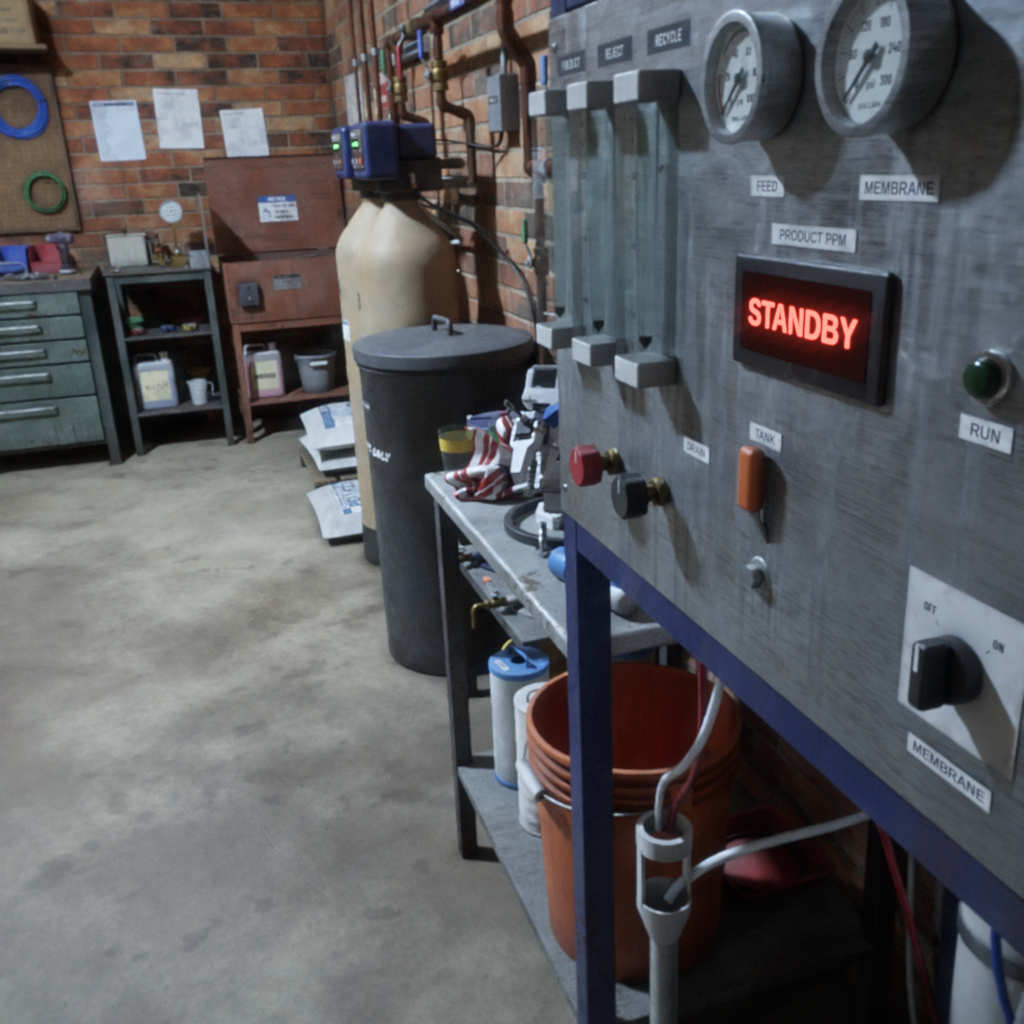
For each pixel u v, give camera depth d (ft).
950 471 1.504
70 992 5.888
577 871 3.619
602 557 2.940
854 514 1.740
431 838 7.021
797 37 1.698
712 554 2.259
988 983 3.507
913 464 1.579
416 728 8.378
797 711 2.029
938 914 4.591
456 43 10.303
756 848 4.236
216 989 5.845
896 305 1.565
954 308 1.451
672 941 4.138
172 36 16.765
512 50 7.452
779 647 2.040
